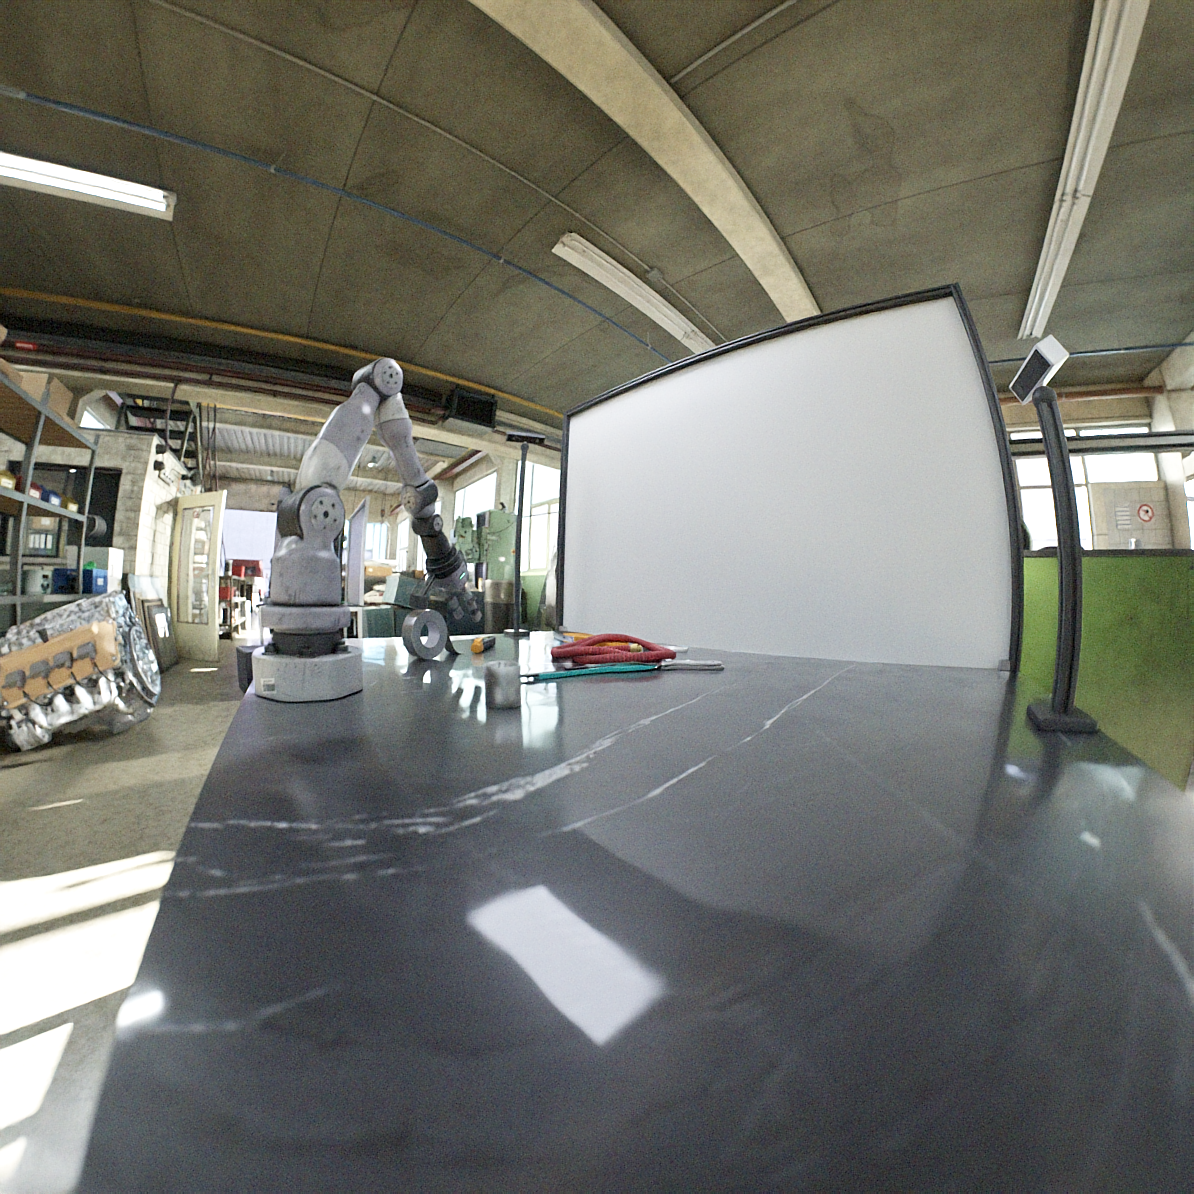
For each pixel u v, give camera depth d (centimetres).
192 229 92.1
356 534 377.5
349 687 36.6
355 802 16.5
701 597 91.2
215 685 216.5
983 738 21.3
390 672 50.5
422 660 62.3
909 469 56.4
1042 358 17.3
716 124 99.5
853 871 11.7
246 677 207.2
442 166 119.9
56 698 60.7
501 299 254.9
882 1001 5.3
